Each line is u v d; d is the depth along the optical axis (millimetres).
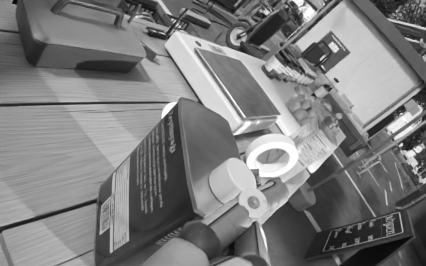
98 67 451
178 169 200
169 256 89
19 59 353
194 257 90
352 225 2029
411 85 6181
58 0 367
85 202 304
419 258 5095
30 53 346
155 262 87
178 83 635
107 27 455
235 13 6432
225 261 93
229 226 104
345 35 7097
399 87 6377
